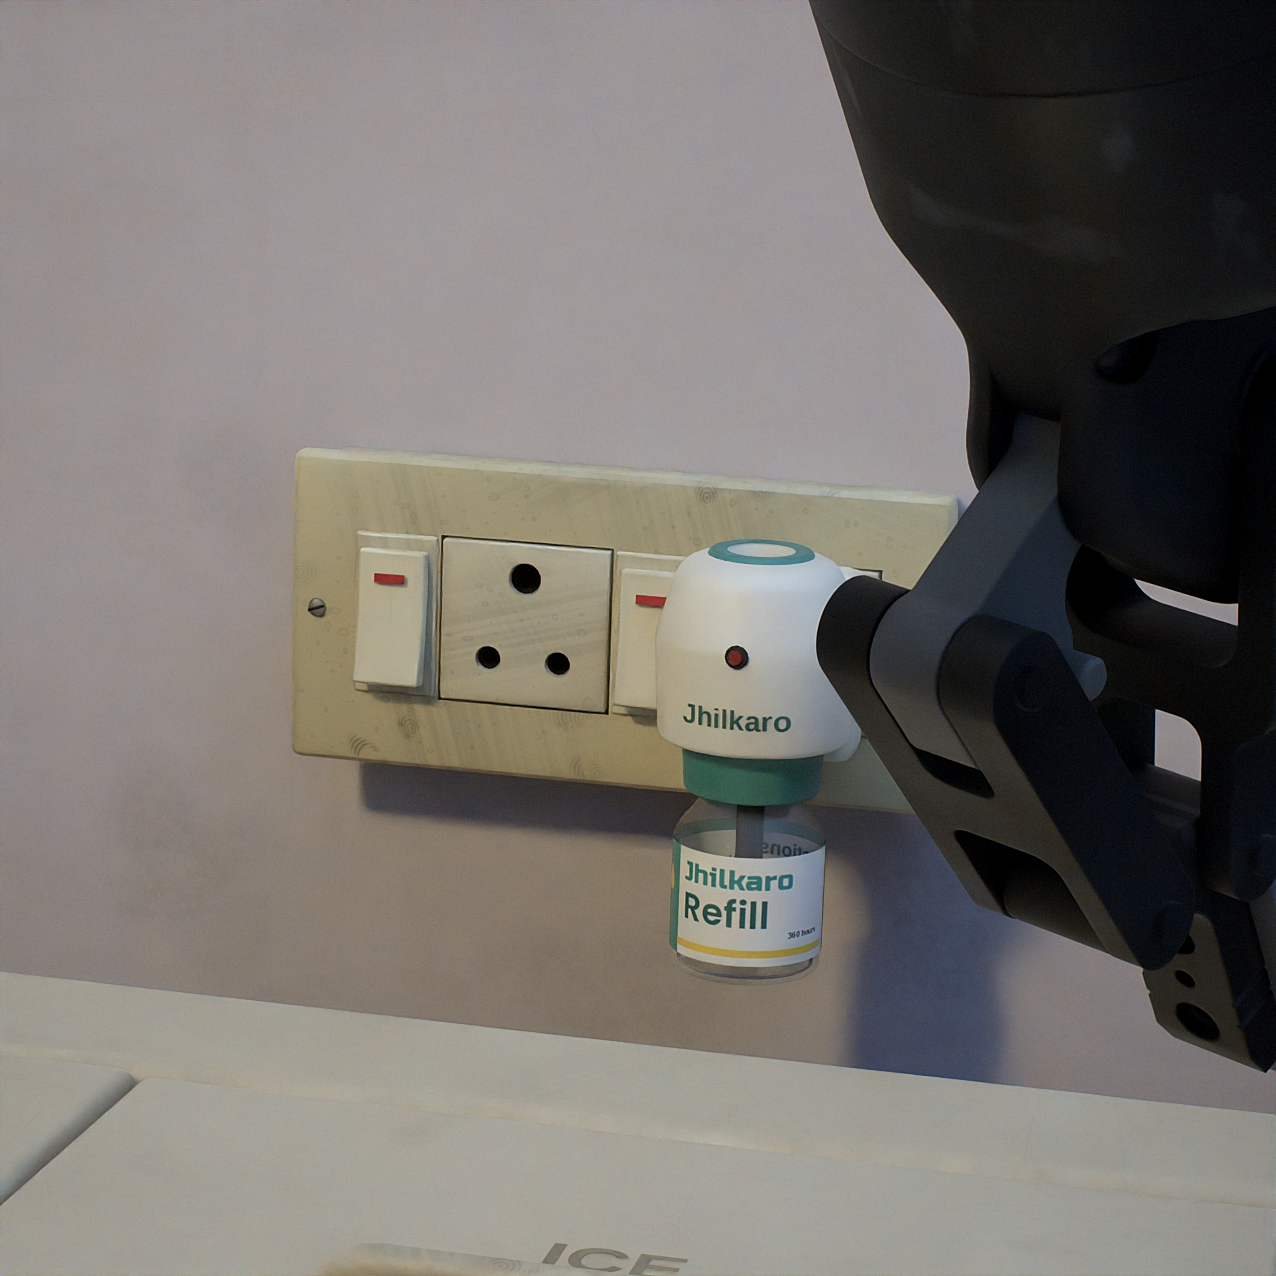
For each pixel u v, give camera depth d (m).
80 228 1.031
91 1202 0.794
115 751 1.060
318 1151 0.828
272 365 1.026
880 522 0.959
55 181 1.030
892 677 0.400
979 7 0.366
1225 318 0.407
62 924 1.076
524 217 1.000
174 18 1.013
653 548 0.975
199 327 1.029
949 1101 0.871
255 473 1.033
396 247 1.010
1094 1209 0.809
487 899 1.042
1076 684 0.402
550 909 1.038
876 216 0.977
